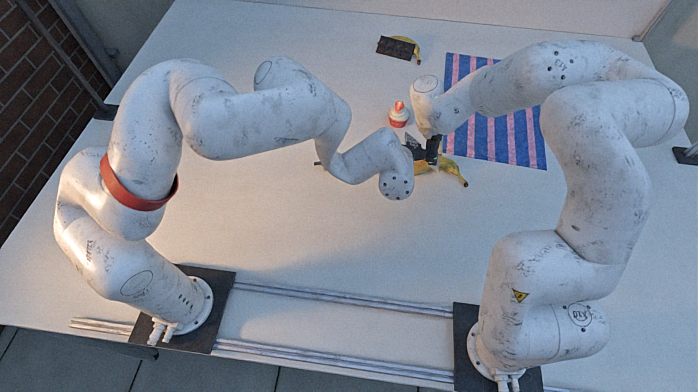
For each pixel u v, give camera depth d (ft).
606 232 1.328
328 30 4.476
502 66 1.733
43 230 2.964
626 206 1.262
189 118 1.303
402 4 4.535
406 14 4.640
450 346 2.557
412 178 2.378
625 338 2.610
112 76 6.095
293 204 3.145
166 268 2.012
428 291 2.763
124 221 1.585
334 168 2.252
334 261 2.875
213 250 2.903
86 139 3.480
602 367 2.505
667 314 2.708
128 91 1.472
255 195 3.186
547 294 1.414
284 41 4.343
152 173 1.513
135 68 4.032
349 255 2.905
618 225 1.301
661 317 2.696
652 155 3.523
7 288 2.707
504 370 2.245
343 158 2.381
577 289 1.411
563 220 1.465
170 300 2.133
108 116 3.591
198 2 4.737
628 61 1.521
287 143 1.556
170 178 1.613
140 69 4.025
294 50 4.257
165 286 2.027
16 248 2.877
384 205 3.159
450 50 4.318
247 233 2.989
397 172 2.330
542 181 3.331
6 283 2.727
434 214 3.122
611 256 1.366
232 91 1.435
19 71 5.055
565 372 2.483
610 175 1.226
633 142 1.369
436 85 2.514
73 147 3.425
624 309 2.721
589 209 1.334
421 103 2.524
